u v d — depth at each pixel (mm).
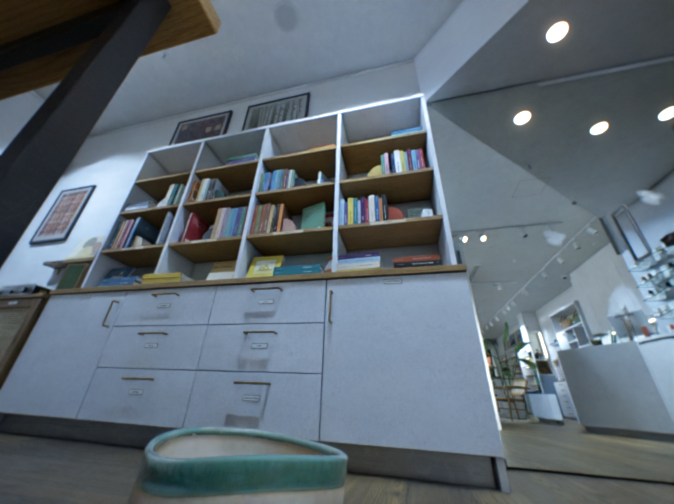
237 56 2735
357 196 1886
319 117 2136
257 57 2735
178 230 2014
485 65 2064
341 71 2817
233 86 3004
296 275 1358
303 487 206
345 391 1074
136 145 3252
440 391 997
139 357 1379
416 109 2043
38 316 1707
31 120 247
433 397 993
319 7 2362
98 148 3455
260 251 1915
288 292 1339
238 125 2910
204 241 1837
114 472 856
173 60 2794
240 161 2176
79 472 838
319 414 1060
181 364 1303
